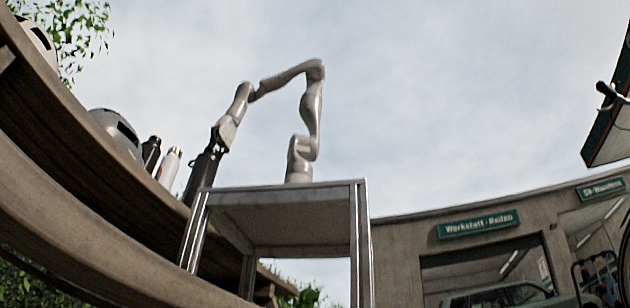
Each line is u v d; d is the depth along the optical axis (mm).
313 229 847
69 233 136
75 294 896
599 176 6938
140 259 192
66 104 429
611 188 6471
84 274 175
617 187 6377
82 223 148
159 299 200
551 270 6234
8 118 442
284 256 937
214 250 925
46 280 773
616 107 4590
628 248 646
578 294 1600
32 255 188
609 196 6444
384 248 8344
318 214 773
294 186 680
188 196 843
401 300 7181
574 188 7184
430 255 7949
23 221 104
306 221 808
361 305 486
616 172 6699
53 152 542
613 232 7886
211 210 710
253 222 831
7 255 620
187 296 232
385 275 7796
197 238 636
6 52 289
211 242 867
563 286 5659
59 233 128
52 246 122
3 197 93
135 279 181
